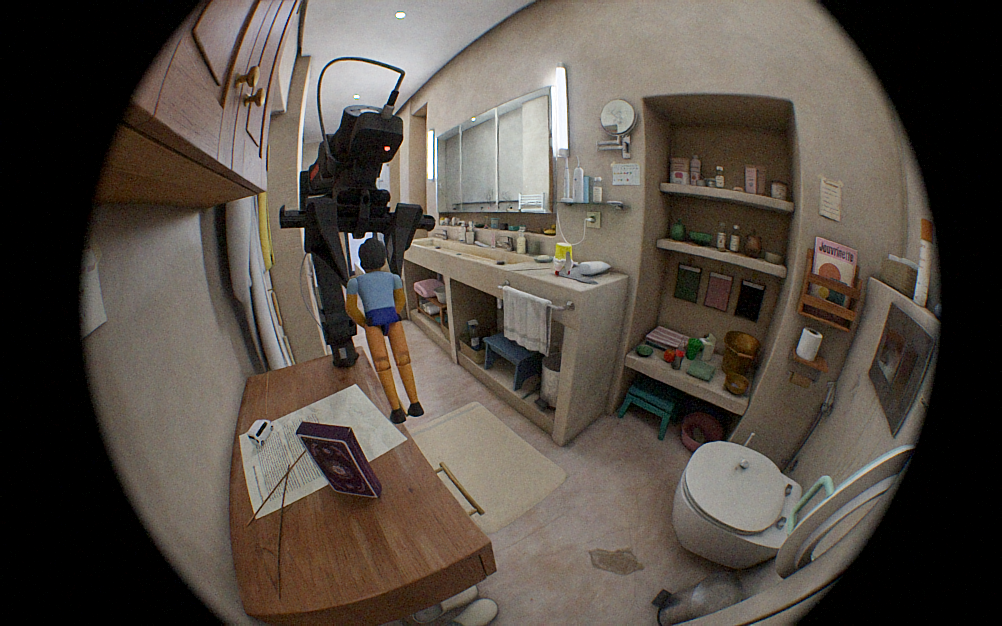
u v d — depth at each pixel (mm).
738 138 885
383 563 177
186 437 131
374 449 347
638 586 517
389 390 185
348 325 529
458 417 1520
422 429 1405
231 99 126
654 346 1402
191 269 245
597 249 1360
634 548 692
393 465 324
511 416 1551
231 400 323
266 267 668
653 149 1064
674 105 899
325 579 130
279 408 385
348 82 1816
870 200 241
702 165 1110
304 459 293
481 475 1129
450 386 1825
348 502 247
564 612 471
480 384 1857
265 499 195
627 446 1258
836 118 247
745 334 1087
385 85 2120
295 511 203
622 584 545
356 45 1228
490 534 827
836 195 384
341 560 163
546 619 449
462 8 1053
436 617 431
